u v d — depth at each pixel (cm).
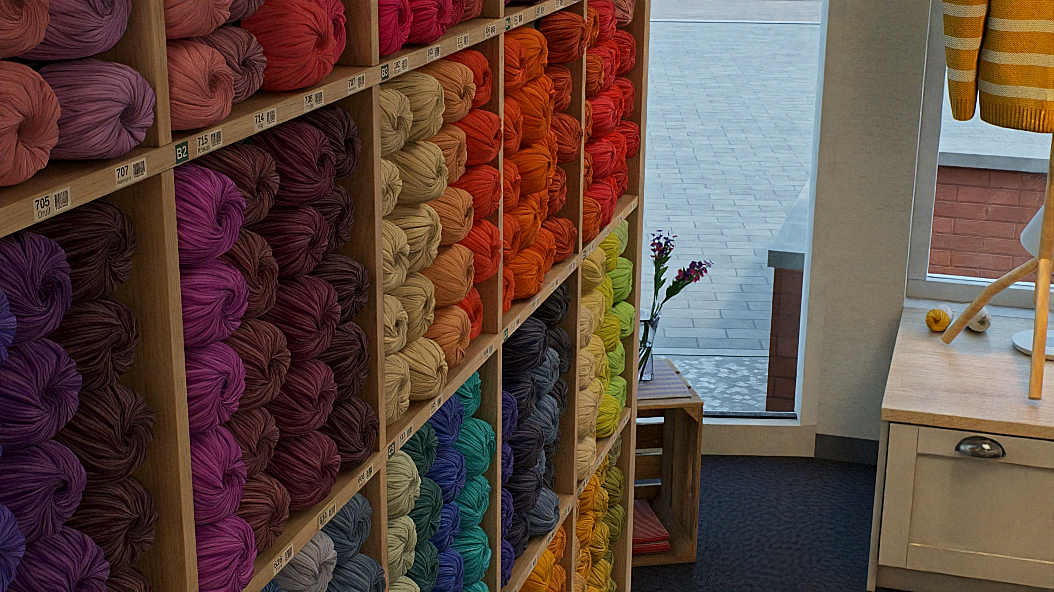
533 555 195.9
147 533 101.7
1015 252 563.7
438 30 139.3
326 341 123.0
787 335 432.9
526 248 187.8
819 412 410.1
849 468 407.0
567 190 201.0
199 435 107.9
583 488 218.5
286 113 113.1
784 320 431.9
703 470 404.6
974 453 321.1
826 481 398.8
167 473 103.1
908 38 376.0
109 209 94.2
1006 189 558.2
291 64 113.2
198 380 104.0
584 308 212.0
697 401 342.4
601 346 220.3
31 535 88.5
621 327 234.1
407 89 140.1
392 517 143.9
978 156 555.8
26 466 88.4
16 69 83.1
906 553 334.7
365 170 131.2
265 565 117.5
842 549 361.5
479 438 168.5
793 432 412.2
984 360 356.1
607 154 210.7
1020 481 323.6
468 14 154.9
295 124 118.3
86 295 93.5
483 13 160.8
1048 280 337.8
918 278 401.2
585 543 227.9
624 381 241.4
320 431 131.0
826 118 386.5
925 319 375.9
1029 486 323.3
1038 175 553.6
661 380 353.8
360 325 135.6
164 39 95.4
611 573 255.3
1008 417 321.9
